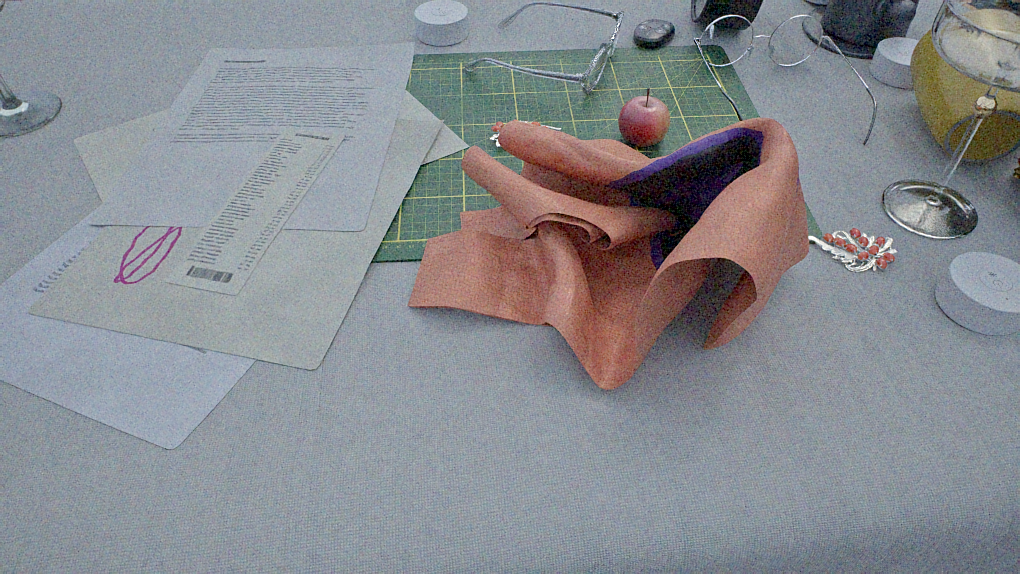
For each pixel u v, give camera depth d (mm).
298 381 449
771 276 382
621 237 463
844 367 452
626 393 438
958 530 391
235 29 768
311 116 648
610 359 453
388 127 635
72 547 368
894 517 386
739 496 388
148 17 778
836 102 669
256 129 633
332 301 495
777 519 382
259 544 368
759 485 392
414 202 566
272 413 430
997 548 410
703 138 444
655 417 424
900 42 697
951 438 410
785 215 392
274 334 475
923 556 405
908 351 461
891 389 437
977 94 557
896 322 481
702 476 395
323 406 434
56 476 400
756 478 394
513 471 396
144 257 525
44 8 790
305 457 404
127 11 784
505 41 751
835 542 385
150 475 398
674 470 397
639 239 531
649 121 589
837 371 449
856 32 724
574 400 434
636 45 745
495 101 667
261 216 551
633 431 416
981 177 590
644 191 476
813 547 385
